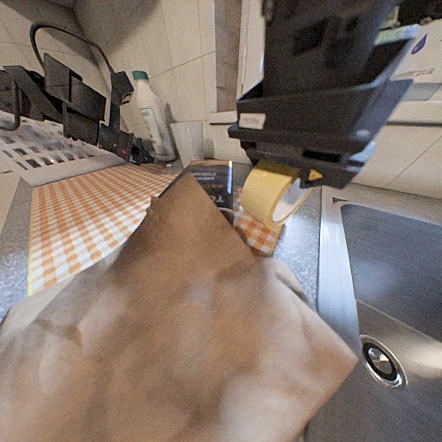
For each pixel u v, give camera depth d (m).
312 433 0.057
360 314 0.299
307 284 0.116
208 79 0.344
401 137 0.210
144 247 0.123
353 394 0.065
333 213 0.194
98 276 0.113
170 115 0.510
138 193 0.280
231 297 0.090
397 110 0.191
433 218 0.176
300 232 0.169
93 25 0.461
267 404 0.057
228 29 0.302
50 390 0.062
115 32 0.424
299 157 0.080
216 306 0.092
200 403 0.059
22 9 0.395
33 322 0.087
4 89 0.157
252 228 0.177
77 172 0.406
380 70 0.063
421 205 0.203
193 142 0.524
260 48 0.317
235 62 0.368
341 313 0.095
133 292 0.097
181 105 0.449
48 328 0.083
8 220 0.216
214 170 0.197
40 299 0.103
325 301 0.102
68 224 0.199
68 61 0.524
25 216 0.224
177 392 0.061
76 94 0.191
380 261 0.239
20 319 0.089
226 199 0.125
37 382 0.064
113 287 0.100
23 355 0.072
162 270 0.111
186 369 0.068
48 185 0.347
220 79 0.349
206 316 0.089
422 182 0.224
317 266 0.129
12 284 0.123
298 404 0.056
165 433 0.050
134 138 0.269
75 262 0.142
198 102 0.403
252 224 0.184
